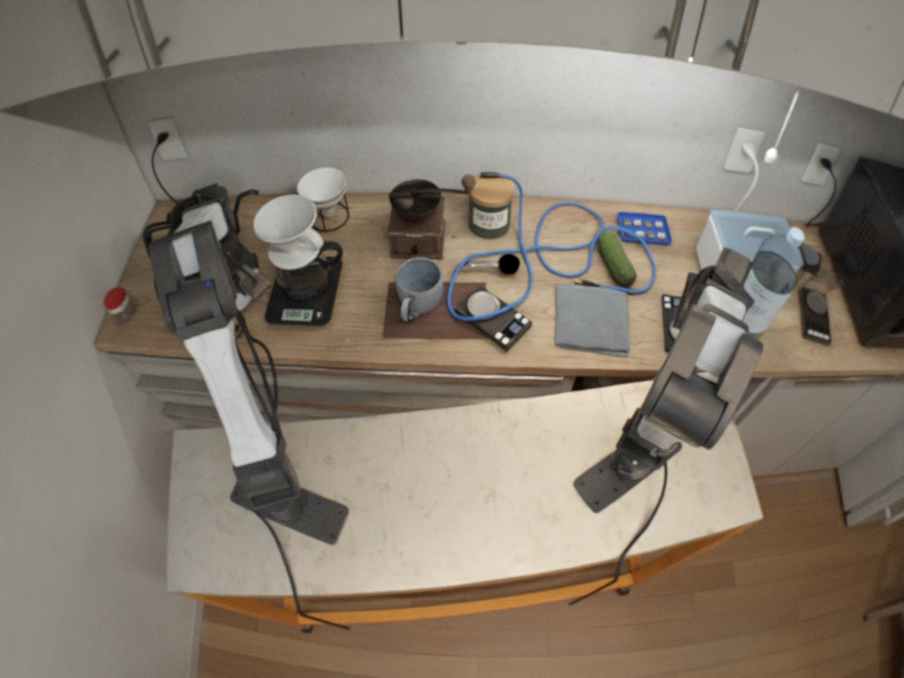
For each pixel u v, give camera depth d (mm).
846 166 1066
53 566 837
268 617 1127
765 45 576
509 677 1418
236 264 914
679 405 524
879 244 939
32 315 847
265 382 772
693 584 1549
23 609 705
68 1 530
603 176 1202
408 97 1059
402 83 1031
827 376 1025
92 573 974
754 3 493
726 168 1130
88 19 527
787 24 541
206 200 912
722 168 1140
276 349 1049
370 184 1262
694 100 1002
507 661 1449
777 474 1742
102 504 1062
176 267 662
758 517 811
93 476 1039
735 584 1532
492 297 1077
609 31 603
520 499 856
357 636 1496
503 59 975
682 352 531
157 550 1292
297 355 1041
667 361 534
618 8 574
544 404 950
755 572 1546
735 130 1047
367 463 894
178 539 807
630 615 1510
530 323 1056
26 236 813
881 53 530
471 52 966
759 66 605
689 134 1076
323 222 1191
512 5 587
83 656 858
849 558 1518
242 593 763
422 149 1172
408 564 799
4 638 622
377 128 1127
